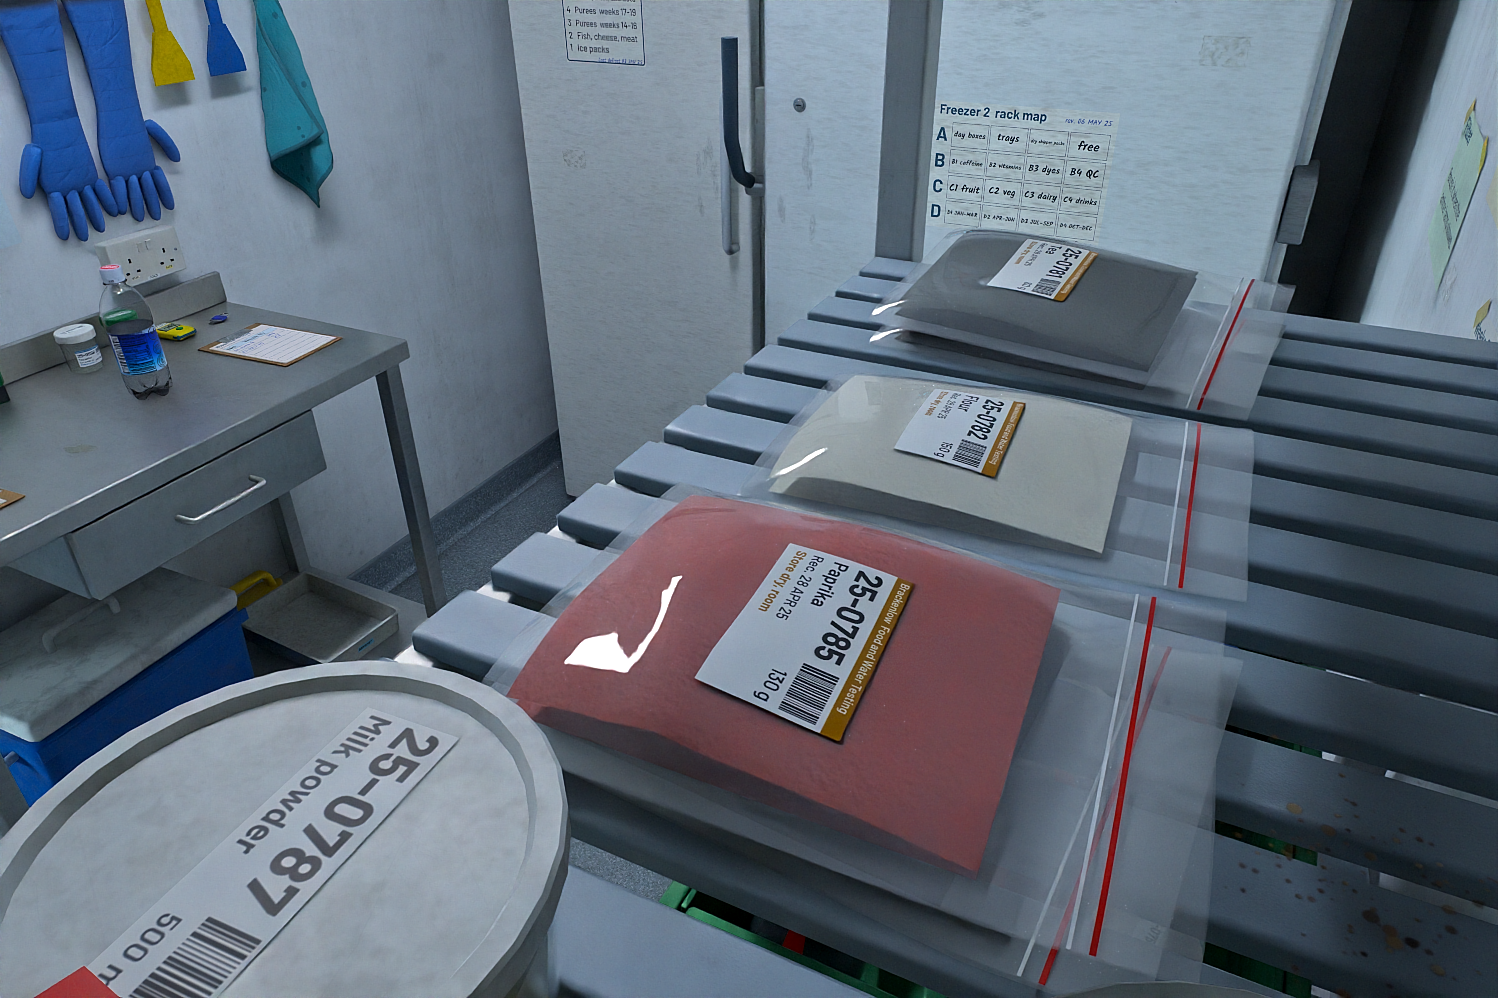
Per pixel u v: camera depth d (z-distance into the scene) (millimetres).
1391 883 725
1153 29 1516
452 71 2585
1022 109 1650
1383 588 396
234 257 2149
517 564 416
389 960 181
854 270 1915
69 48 1771
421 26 2462
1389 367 573
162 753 225
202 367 1841
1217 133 1542
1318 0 1412
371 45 2343
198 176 2036
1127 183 1631
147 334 1683
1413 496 459
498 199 2848
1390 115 2070
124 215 1921
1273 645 375
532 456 3261
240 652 1905
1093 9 1539
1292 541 424
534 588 406
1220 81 1509
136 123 1865
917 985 653
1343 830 295
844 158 1823
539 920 187
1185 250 1639
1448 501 454
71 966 180
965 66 1659
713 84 2193
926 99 697
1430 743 324
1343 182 2366
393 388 1972
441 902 191
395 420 2002
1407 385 564
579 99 2358
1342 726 331
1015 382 569
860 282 705
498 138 2792
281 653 2148
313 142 2154
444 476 2905
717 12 2115
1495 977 255
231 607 1860
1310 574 405
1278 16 1440
